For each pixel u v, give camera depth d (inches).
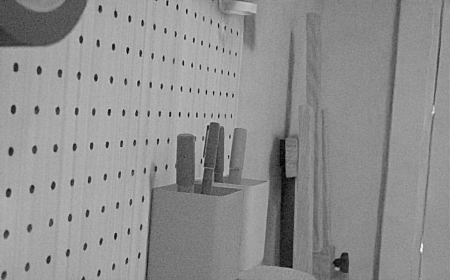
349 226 60.36
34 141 17.41
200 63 28.72
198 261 24.18
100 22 20.19
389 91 59.07
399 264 58.51
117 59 21.43
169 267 24.51
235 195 25.26
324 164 50.54
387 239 58.76
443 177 59.30
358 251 60.18
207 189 26.71
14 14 11.10
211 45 29.87
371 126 59.59
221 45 31.20
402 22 57.97
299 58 52.37
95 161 20.61
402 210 58.33
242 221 27.83
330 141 60.68
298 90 53.02
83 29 19.28
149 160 24.47
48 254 18.50
